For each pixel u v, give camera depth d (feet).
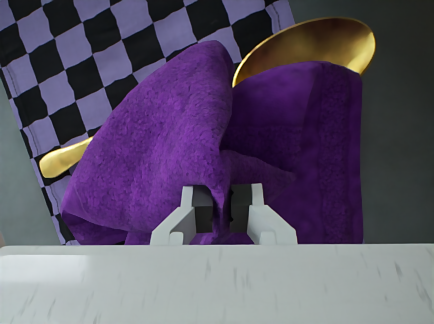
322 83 0.618
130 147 0.634
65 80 0.828
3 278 0.412
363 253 0.362
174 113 0.558
